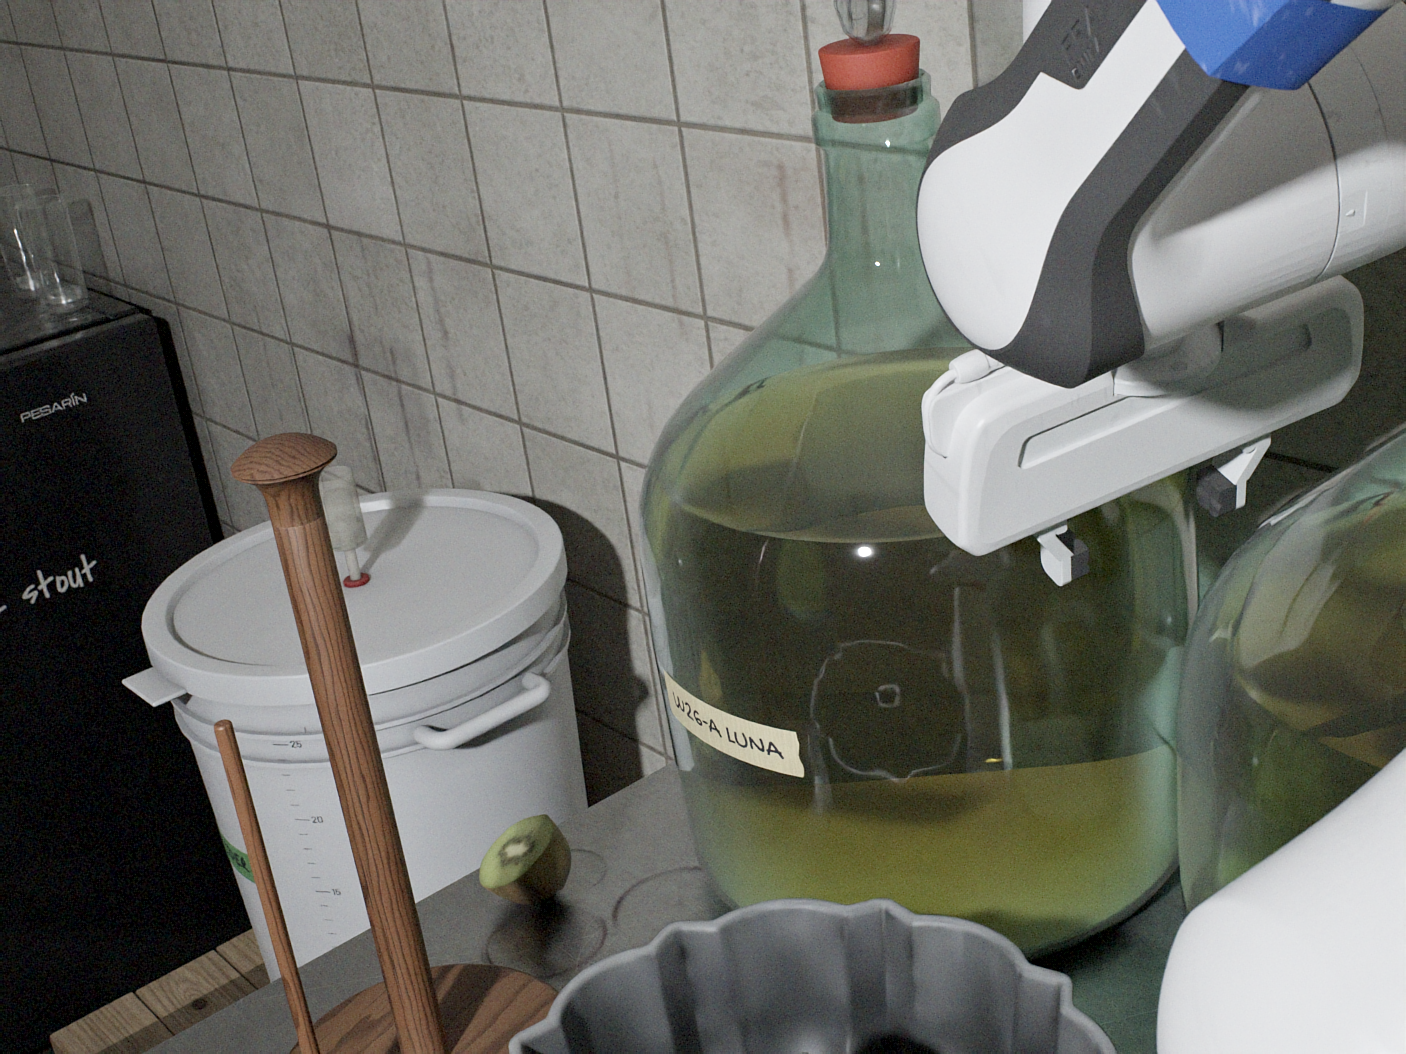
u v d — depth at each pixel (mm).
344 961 1043
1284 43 448
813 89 1235
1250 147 560
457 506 1628
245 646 1424
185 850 2422
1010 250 558
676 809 1143
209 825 2437
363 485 2013
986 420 733
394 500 1644
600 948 1024
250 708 1383
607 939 1030
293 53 1786
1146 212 526
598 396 1579
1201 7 448
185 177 2091
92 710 2291
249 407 2184
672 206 1402
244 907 2501
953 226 577
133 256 2301
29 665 2225
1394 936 354
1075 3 502
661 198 1409
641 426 1543
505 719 1394
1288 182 565
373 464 1975
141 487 2265
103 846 2344
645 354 1501
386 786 850
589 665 1761
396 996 886
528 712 1461
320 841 1427
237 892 2488
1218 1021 374
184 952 2457
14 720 2229
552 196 1524
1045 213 541
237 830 1471
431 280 1733
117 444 2232
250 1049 982
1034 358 582
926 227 595
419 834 1429
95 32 2143
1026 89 533
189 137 2043
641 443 1553
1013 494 761
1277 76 461
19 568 2189
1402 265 942
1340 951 359
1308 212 571
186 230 2142
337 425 2011
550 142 1499
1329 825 389
